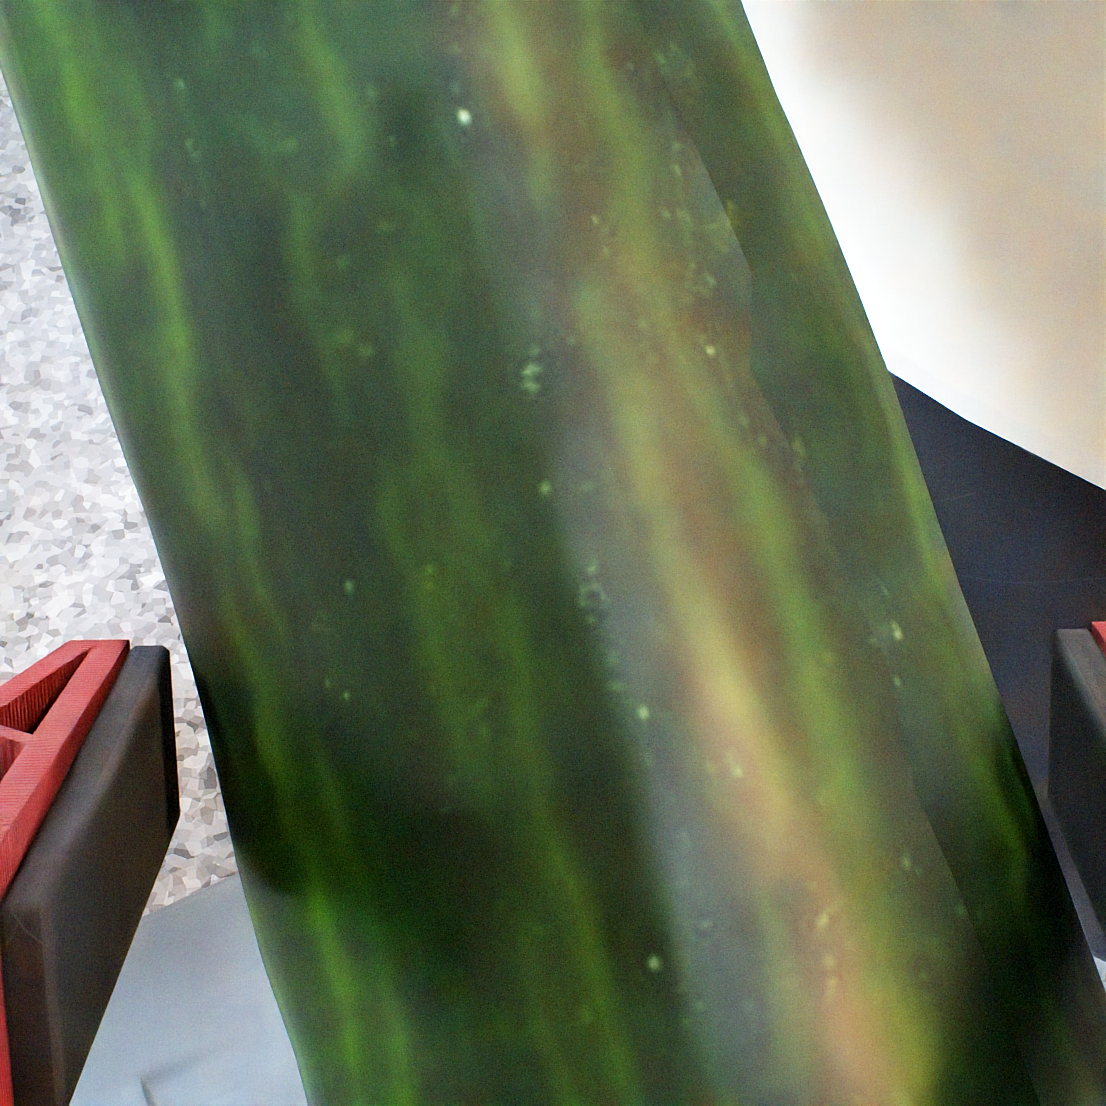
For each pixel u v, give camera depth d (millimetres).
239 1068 247
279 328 121
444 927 116
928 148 242
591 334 116
